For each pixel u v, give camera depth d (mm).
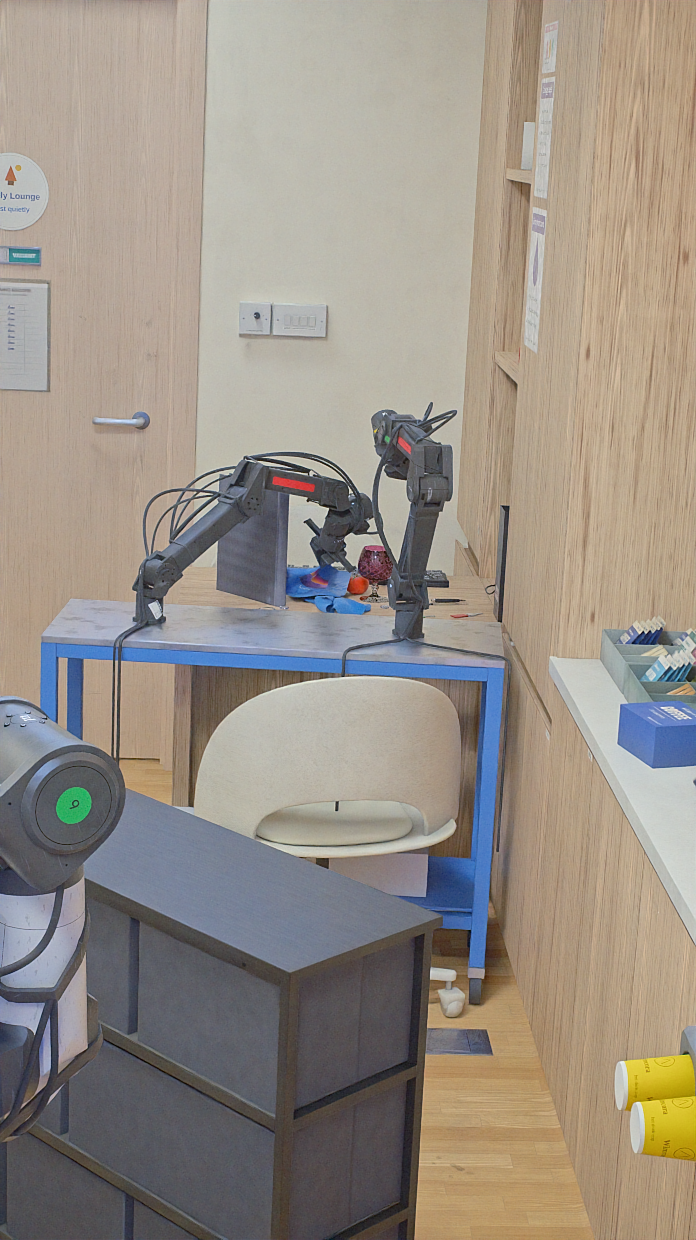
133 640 4123
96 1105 2978
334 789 3893
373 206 5384
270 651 4113
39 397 5548
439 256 5425
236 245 5394
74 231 5440
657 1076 2277
